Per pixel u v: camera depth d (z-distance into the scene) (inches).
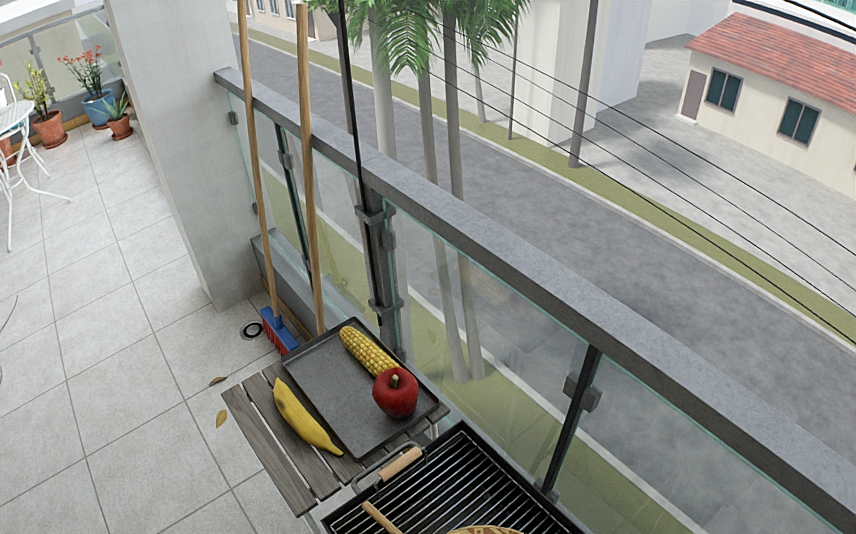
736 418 19.81
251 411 35.97
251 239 75.09
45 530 48.91
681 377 21.72
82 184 114.56
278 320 68.05
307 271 63.66
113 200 107.03
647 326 24.20
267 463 32.72
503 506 31.22
